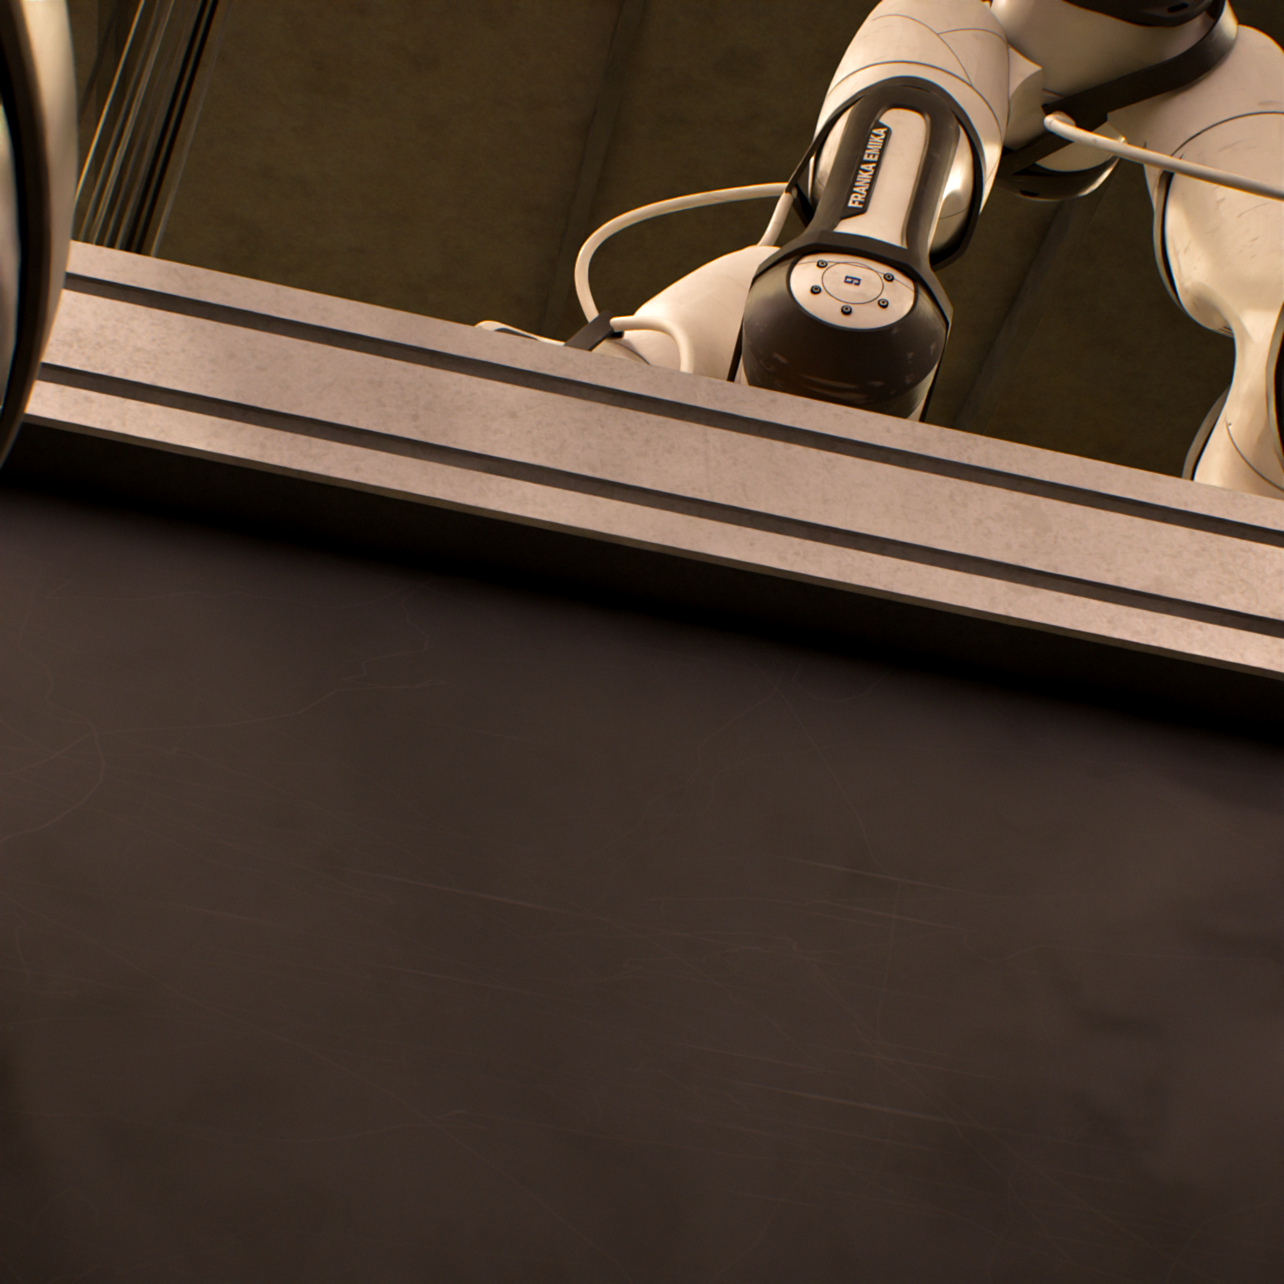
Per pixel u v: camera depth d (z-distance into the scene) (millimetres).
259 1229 645
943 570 787
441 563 785
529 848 729
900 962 734
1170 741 805
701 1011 710
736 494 787
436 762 740
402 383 784
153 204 5762
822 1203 683
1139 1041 736
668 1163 680
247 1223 645
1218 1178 714
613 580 784
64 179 349
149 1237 637
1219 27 1394
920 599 779
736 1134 690
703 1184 679
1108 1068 728
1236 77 1388
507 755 747
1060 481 821
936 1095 710
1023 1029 730
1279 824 795
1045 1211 696
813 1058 709
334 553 777
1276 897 777
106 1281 628
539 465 777
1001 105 1388
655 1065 697
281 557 771
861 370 1136
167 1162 650
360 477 759
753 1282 665
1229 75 1390
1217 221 1338
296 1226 647
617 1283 657
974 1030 726
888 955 734
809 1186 685
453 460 781
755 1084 700
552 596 785
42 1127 648
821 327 1135
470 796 735
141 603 750
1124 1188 706
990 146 1363
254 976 686
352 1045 680
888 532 792
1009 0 1429
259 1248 642
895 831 761
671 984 713
